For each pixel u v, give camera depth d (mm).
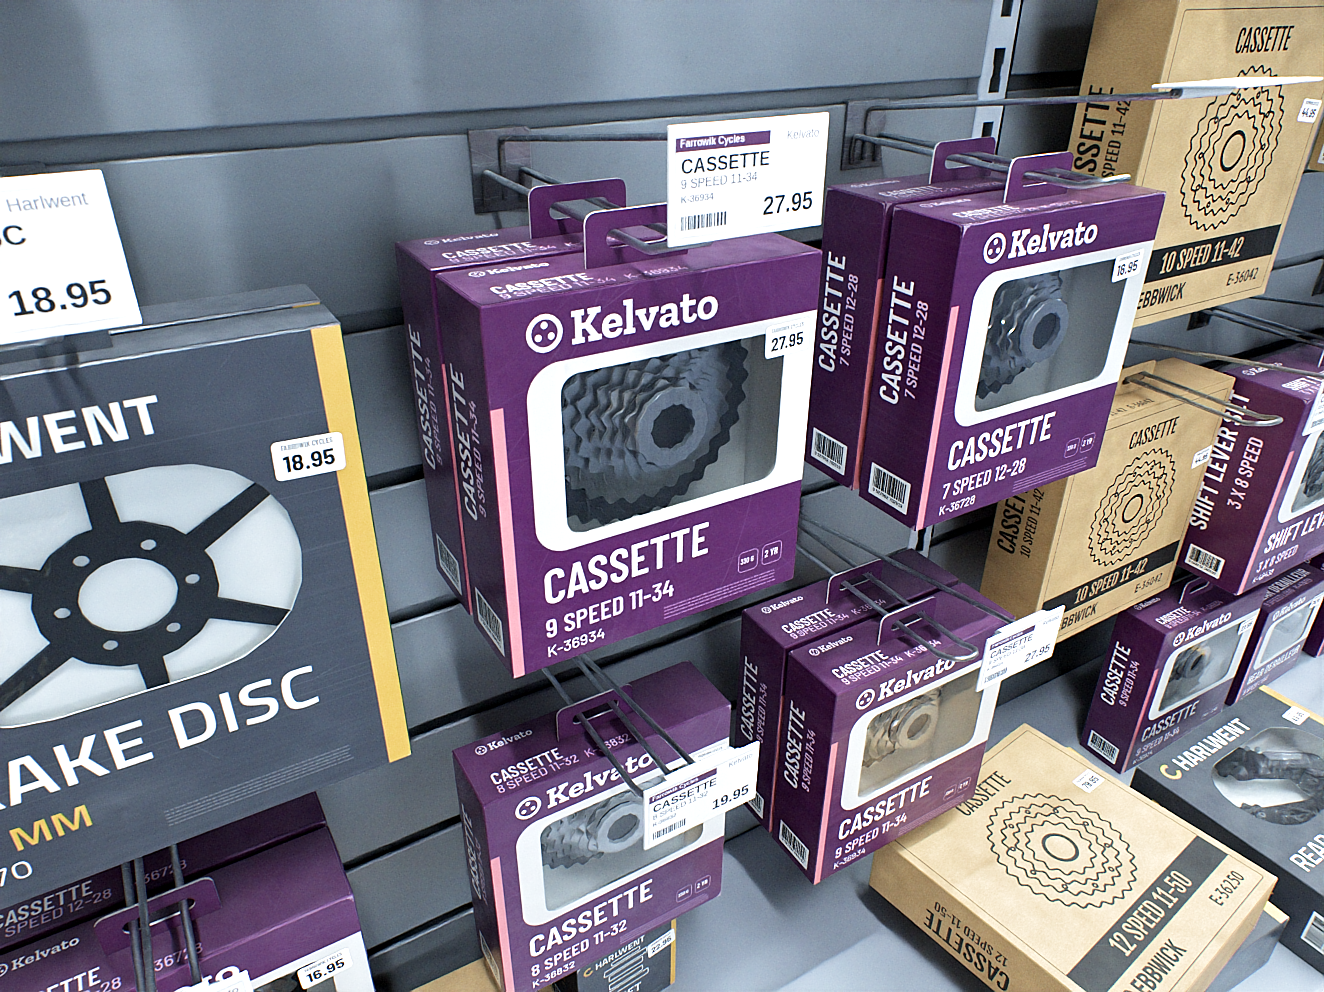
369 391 545
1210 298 761
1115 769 1004
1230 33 635
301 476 365
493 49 501
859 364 583
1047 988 679
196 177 455
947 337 517
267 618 389
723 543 491
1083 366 642
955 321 515
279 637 389
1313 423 663
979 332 529
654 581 477
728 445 533
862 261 558
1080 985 666
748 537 499
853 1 602
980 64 678
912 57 644
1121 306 589
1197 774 902
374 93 480
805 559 809
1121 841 776
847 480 621
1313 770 921
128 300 252
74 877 387
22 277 237
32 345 275
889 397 567
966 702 764
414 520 596
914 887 762
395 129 504
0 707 348
